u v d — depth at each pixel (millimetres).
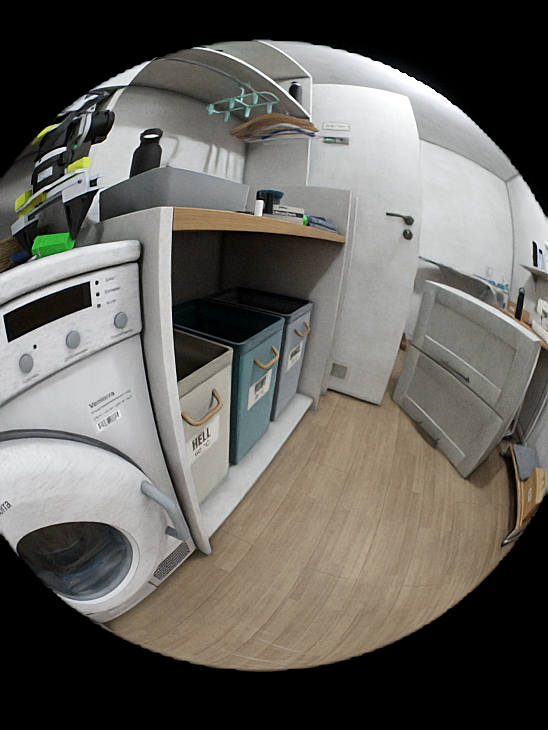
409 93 563
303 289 1147
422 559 519
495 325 725
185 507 467
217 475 777
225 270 1308
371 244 1109
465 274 1564
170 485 419
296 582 533
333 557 616
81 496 186
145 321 283
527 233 878
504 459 857
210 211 276
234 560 606
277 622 381
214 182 341
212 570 559
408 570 494
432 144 1358
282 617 401
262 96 602
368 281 1191
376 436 1177
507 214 1184
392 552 592
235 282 1307
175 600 419
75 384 217
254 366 778
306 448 1102
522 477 539
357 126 823
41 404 177
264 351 811
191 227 260
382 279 1150
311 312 1170
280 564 600
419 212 909
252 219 358
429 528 646
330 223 839
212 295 1121
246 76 445
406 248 1024
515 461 693
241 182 1201
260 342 759
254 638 309
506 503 557
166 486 408
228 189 379
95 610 132
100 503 213
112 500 231
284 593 494
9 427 135
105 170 542
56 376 192
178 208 232
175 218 235
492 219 1380
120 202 300
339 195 893
